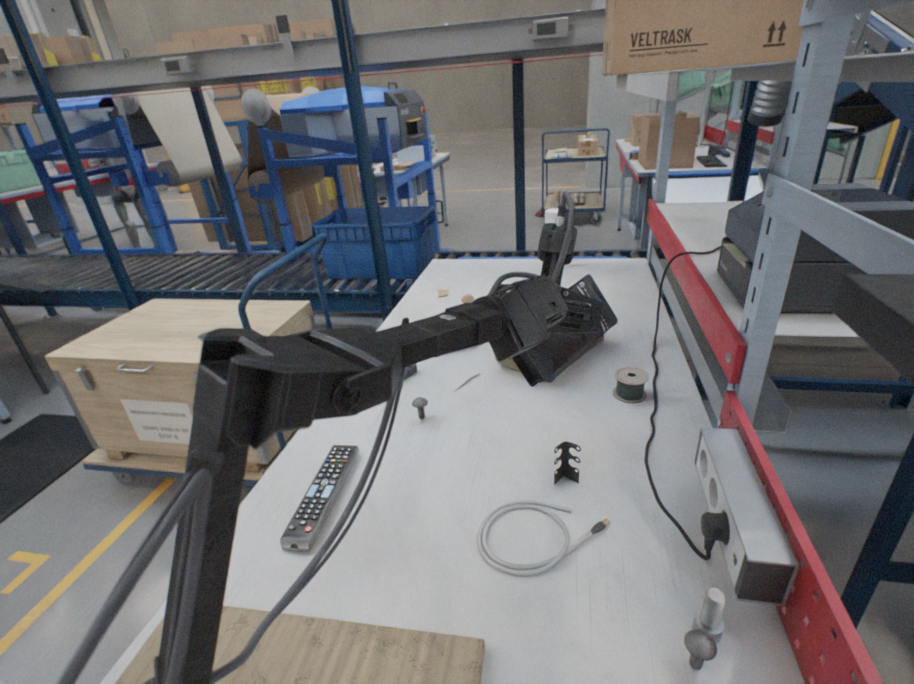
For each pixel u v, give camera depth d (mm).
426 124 3814
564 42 1904
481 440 885
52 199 3689
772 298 677
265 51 2131
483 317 454
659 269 1472
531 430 900
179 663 300
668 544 663
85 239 5852
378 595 625
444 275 1681
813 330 753
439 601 612
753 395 750
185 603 291
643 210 3475
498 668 537
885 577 1218
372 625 572
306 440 920
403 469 831
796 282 780
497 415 948
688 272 1034
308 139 3096
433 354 418
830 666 455
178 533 329
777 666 520
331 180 5958
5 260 3718
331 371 313
